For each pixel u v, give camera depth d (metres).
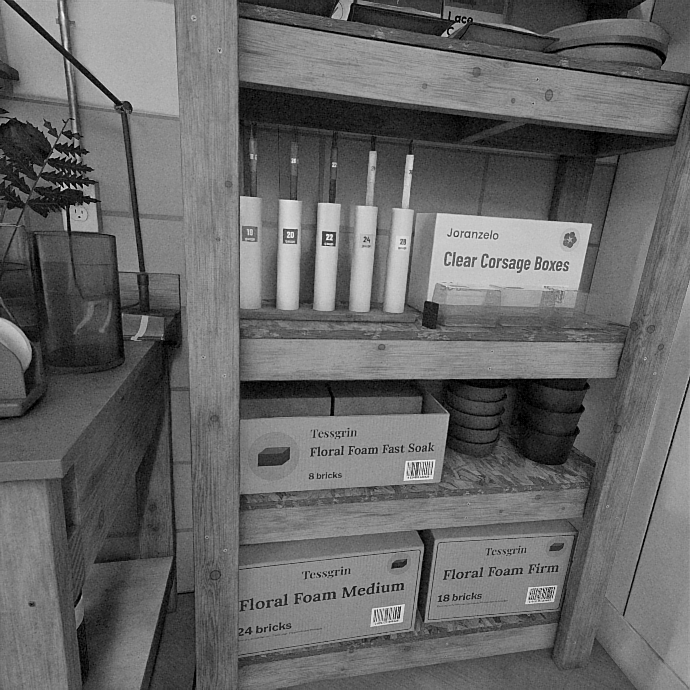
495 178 1.223
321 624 1.078
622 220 1.261
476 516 1.074
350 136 1.120
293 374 0.881
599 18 1.123
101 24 0.959
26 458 0.442
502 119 0.854
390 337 0.899
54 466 0.445
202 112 0.691
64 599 0.534
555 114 0.843
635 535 1.211
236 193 0.732
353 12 0.769
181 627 1.275
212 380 0.810
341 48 0.741
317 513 0.982
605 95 0.853
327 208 0.898
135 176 1.048
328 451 0.975
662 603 1.135
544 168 1.244
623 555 1.250
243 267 0.899
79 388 0.615
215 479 0.866
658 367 1.008
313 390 1.124
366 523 1.015
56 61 0.961
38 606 0.516
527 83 0.817
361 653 1.120
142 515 1.211
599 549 1.130
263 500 0.949
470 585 1.166
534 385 1.149
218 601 0.944
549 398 1.127
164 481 1.197
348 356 0.894
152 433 0.974
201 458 0.848
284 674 1.088
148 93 1.009
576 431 1.195
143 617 1.072
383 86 0.770
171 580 1.242
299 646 1.082
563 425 1.135
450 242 1.053
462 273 1.082
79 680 0.588
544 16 1.134
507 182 1.233
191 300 0.764
